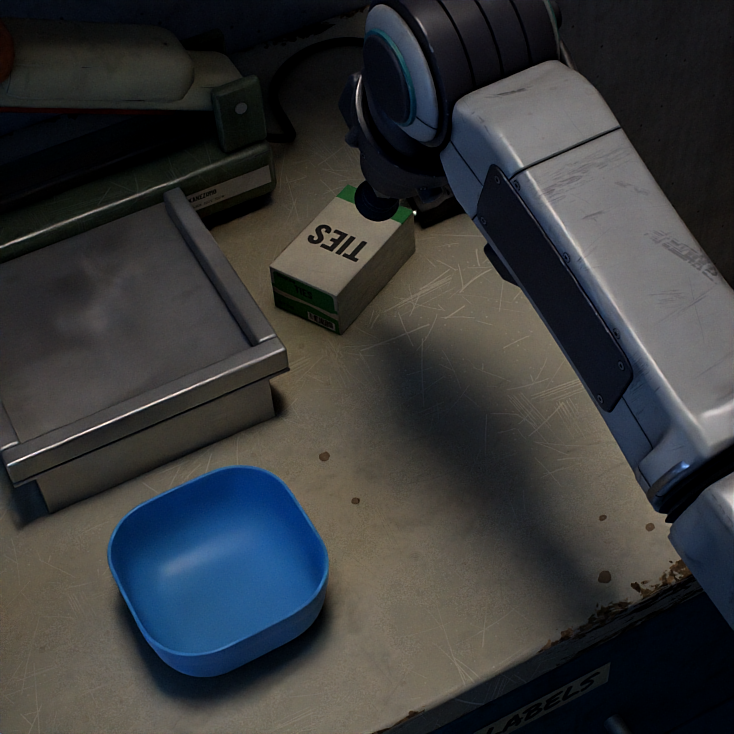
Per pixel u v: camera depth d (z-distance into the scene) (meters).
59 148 0.896
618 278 0.514
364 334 0.841
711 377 0.499
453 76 0.551
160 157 0.884
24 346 0.797
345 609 0.717
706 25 1.271
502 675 0.693
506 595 0.716
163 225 0.857
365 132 0.631
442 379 0.814
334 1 1.054
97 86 0.808
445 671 0.690
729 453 0.488
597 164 0.532
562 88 0.546
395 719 0.675
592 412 0.791
